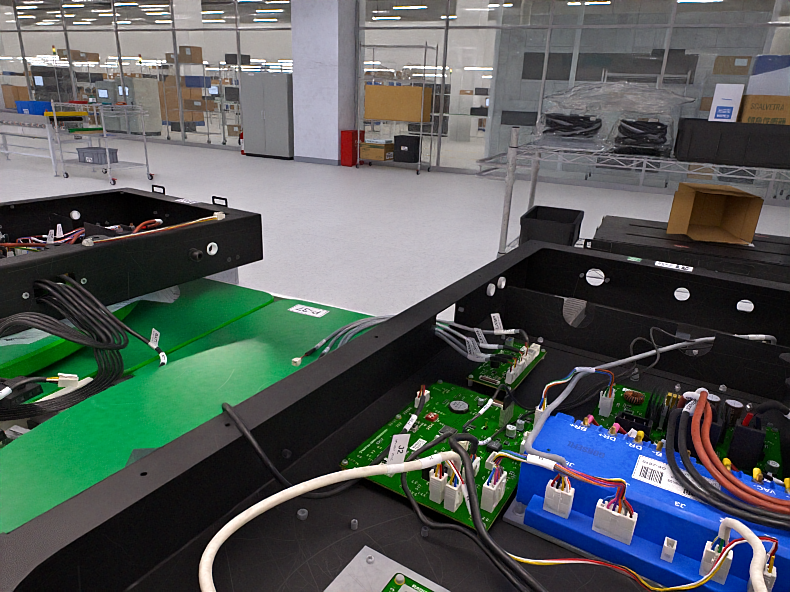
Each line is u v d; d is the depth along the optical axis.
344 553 0.425
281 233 4.778
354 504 0.476
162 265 0.945
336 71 8.845
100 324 0.776
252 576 0.401
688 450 0.494
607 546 0.418
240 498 0.469
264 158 9.912
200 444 0.388
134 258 0.897
